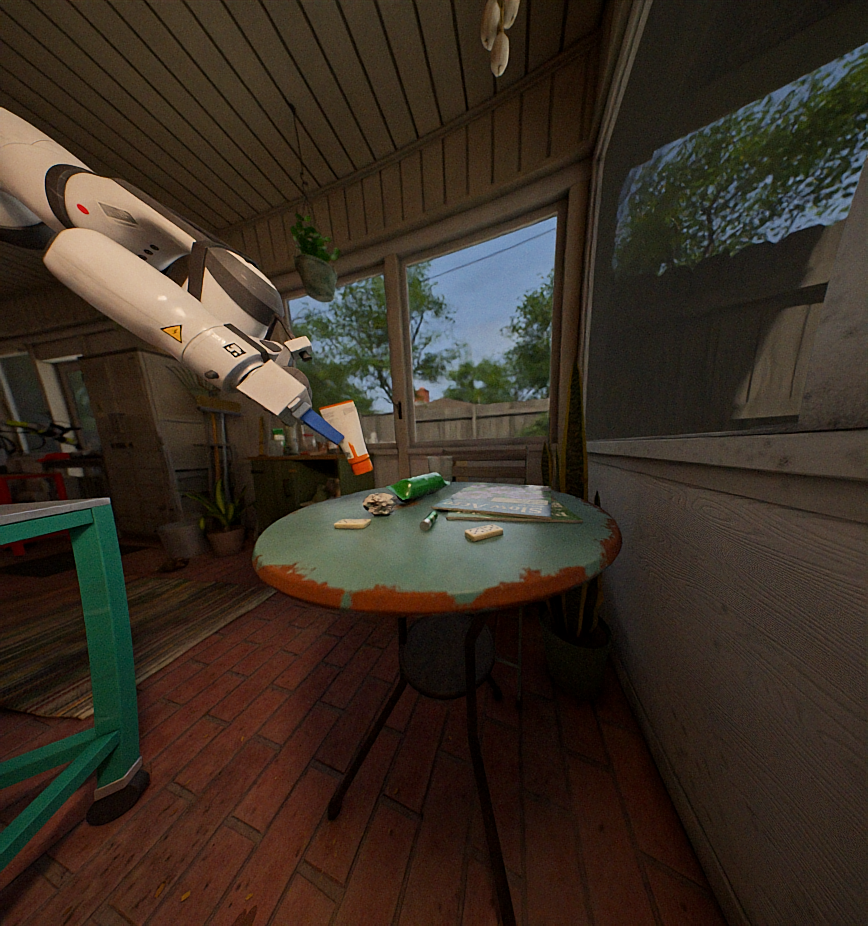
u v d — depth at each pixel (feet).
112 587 1.861
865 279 0.858
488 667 1.485
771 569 1.086
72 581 5.511
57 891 1.795
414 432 6.123
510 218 4.891
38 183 1.252
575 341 4.620
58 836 1.999
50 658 3.523
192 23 3.977
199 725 2.506
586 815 1.829
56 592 5.151
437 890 1.587
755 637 1.173
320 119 4.718
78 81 4.624
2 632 4.159
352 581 0.683
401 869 1.652
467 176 4.827
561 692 2.574
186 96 4.602
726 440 1.156
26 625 4.256
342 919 1.538
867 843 0.926
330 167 5.395
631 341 2.678
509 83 4.374
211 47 4.132
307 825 1.839
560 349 4.748
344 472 5.389
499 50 2.108
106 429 7.559
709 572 1.401
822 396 0.926
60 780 1.721
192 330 1.066
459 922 1.511
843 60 1.144
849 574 0.868
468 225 5.013
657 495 1.877
